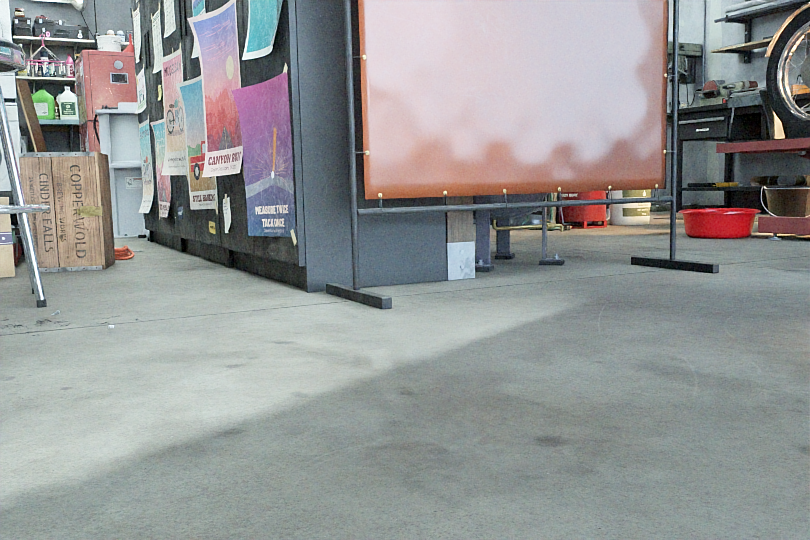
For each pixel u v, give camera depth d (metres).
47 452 0.959
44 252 3.110
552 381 1.237
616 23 2.505
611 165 2.550
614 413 1.061
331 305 2.076
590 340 1.544
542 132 2.408
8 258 2.973
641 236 4.240
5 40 2.136
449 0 2.207
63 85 7.456
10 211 2.105
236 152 2.797
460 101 2.253
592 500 0.776
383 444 0.958
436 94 2.215
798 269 2.607
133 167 5.257
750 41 6.934
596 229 4.918
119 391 1.241
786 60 3.973
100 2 7.539
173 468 0.893
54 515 0.772
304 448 0.950
